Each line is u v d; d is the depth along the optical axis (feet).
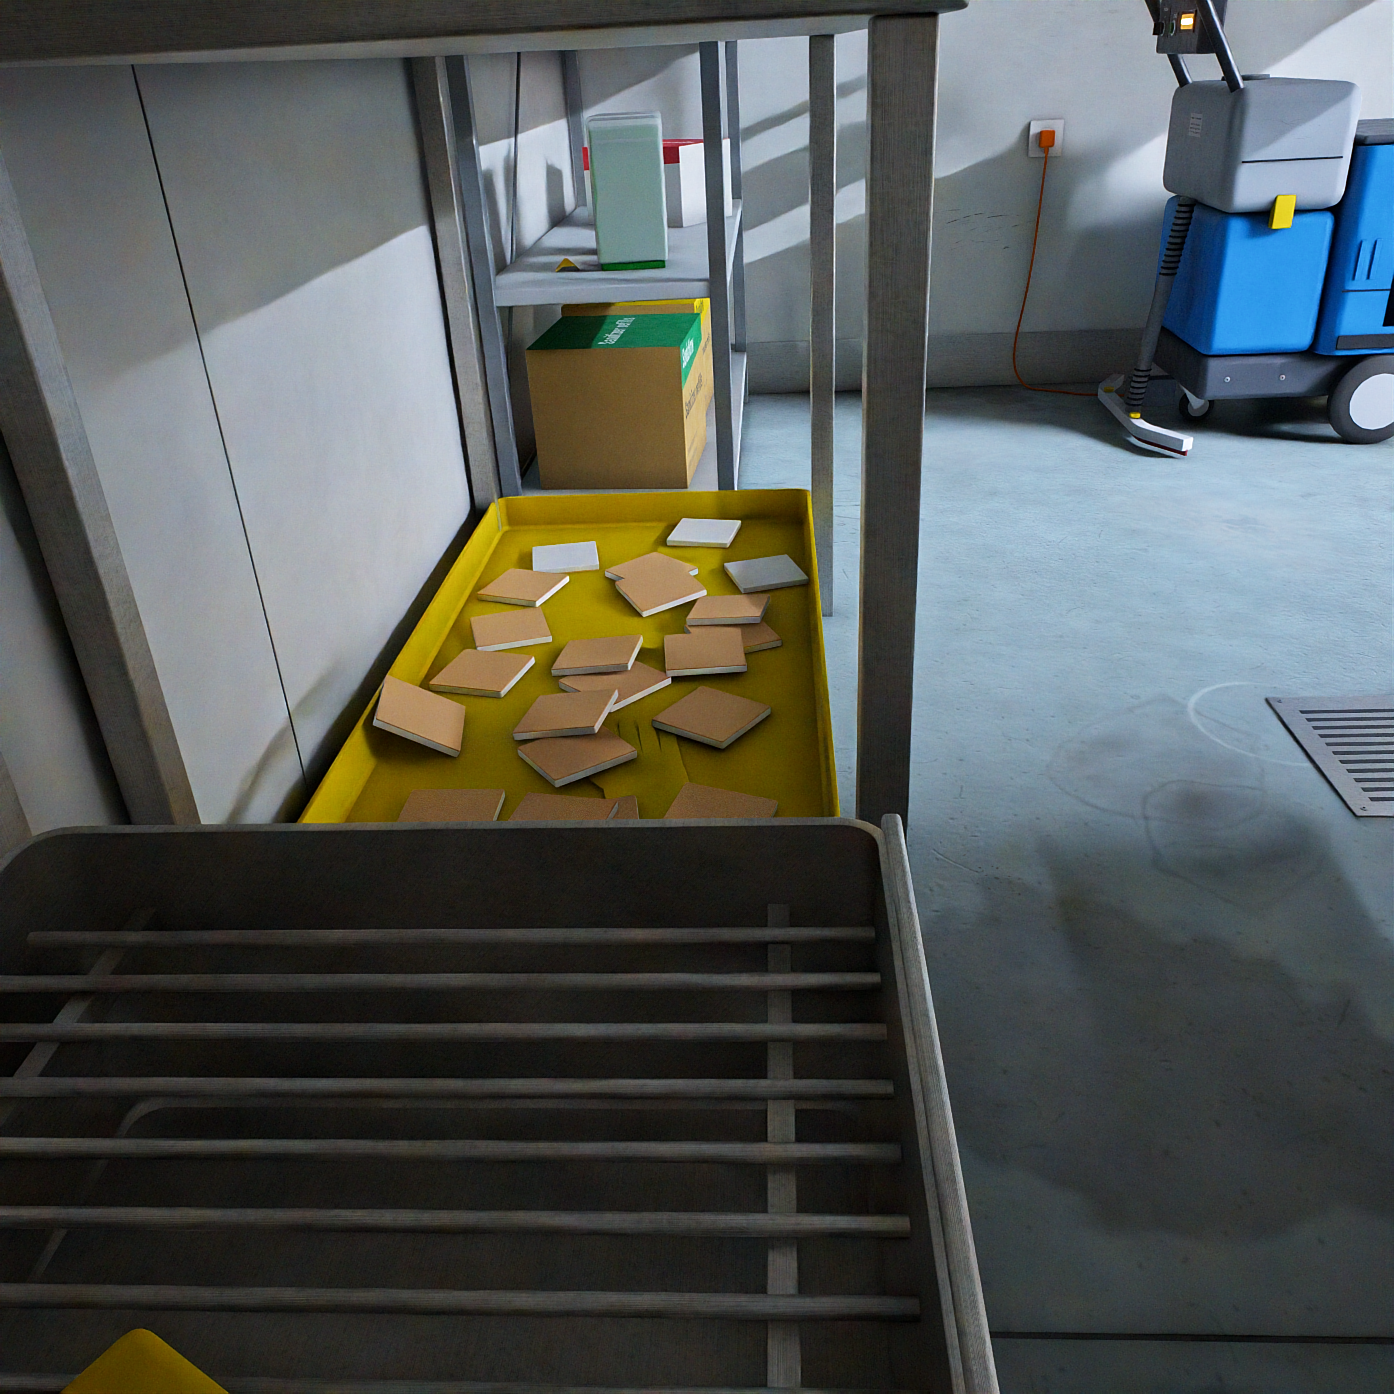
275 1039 2.160
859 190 10.157
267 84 3.936
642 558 5.982
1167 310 9.392
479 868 2.454
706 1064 2.684
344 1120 2.743
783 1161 1.868
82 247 2.864
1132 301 10.475
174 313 3.297
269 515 3.889
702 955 2.534
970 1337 1.402
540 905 2.492
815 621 5.156
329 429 4.425
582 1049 2.680
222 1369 2.228
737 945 2.517
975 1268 1.483
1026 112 9.815
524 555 6.188
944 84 9.748
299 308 4.167
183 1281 2.395
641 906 2.480
